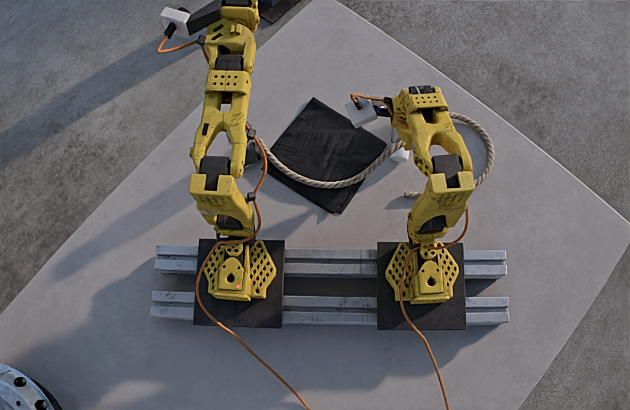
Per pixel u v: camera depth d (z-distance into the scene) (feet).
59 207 5.623
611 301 5.093
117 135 5.855
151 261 2.848
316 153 2.985
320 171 2.952
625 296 5.100
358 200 2.910
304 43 3.223
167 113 5.911
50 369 2.683
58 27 6.378
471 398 2.573
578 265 2.752
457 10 6.209
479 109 3.051
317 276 2.744
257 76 3.164
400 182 2.932
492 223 2.843
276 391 2.624
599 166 5.543
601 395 4.812
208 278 2.598
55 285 2.824
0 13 6.529
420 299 2.358
